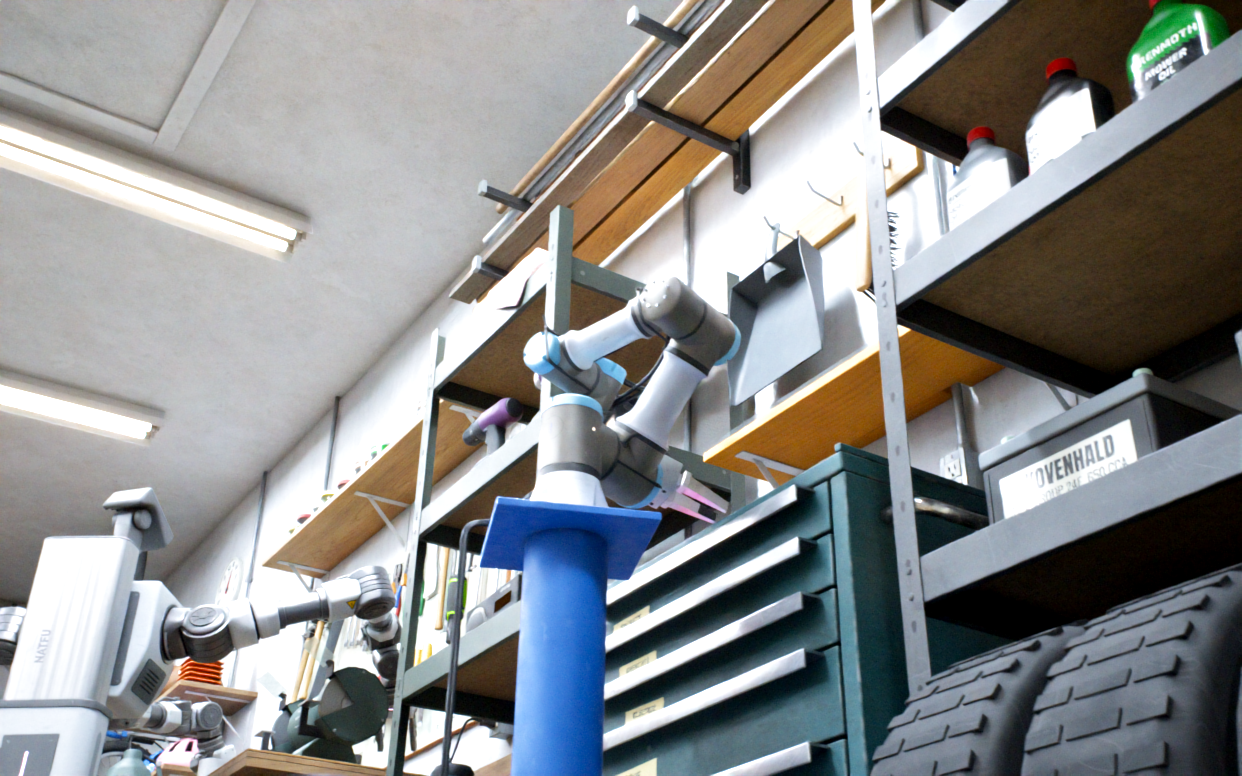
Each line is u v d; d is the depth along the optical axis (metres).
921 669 1.596
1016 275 1.839
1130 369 2.045
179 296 4.847
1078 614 1.771
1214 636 1.162
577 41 3.729
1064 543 1.471
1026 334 1.966
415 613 2.958
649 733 2.034
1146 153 1.624
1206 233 1.757
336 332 5.034
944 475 2.294
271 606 3.074
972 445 2.326
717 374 3.084
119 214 4.444
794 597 1.770
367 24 3.693
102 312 4.947
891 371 1.791
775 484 2.610
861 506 1.804
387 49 3.771
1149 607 1.273
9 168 4.116
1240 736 1.055
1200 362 1.946
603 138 3.225
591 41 3.728
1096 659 1.234
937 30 1.920
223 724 5.507
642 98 3.105
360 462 4.513
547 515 1.833
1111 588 1.693
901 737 1.396
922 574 1.640
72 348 5.165
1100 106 1.744
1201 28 1.641
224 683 5.714
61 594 2.878
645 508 2.974
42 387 5.331
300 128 4.060
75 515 6.461
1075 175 1.611
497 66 3.817
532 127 4.033
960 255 1.742
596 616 1.830
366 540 4.744
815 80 3.077
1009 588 1.701
